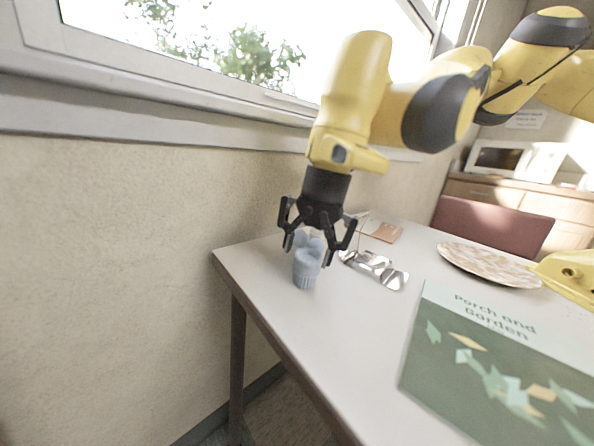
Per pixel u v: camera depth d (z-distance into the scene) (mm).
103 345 395
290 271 403
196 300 499
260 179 510
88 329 370
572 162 1554
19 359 322
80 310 353
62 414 386
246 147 443
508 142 1501
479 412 206
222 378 654
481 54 403
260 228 560
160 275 424
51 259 310
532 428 198
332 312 315
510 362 263
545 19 368
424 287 395
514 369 254
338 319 303
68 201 302
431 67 408
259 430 722
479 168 1639
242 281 359
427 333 291
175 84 389
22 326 312
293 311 308
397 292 379
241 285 349
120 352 420
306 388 227
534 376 248
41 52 282
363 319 309
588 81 388
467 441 187
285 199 351
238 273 379
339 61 259
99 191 321
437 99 243
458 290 406
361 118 270
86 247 332
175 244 424
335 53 267
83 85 253
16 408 339
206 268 489
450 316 329
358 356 252
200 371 582
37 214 286
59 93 257
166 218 397
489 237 898
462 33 974
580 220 1213
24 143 260
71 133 274
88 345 378
